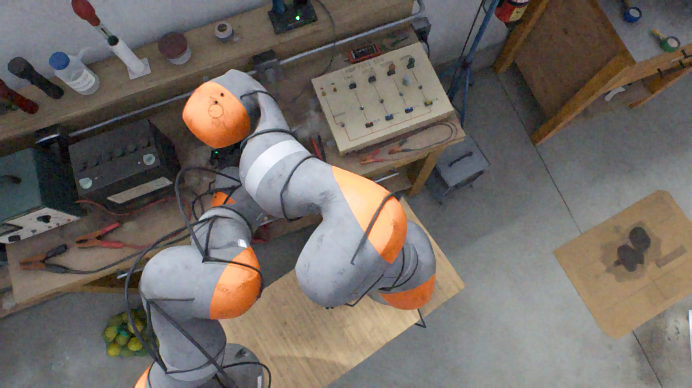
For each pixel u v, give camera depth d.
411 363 2.097
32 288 1.334
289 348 1.367
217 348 0.858
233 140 0.800
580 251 2.224
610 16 1.561
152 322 0.786
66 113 1.288
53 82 1.317
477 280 2.197
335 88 1.421
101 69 1.326
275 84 1.397
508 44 2.268
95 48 1.318
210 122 0.751
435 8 1.799
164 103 1.399
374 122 1.407
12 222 1.225
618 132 2.400
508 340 2.118
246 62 1.404
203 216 0.967
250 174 0.711
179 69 1.321
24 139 1.346
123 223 1.384
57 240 1.373
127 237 1.372
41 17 1.146
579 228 2.260
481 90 2.483
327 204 0.662
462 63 1.928
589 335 2.117
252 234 1.000
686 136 2.387
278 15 1.310
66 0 1.127
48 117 1.286
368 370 2.092
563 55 1.949
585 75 1.858
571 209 2.288
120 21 1.258
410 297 0.958
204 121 0.749
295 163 0.694
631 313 2.137
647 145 2.377
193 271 0.742
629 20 1.543
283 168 0.689
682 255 2.209
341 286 0.633
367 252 0.623
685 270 2.189
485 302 2.168
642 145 2.377
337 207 0.650
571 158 2.364
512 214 2.286
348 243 0.623
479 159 2.018
